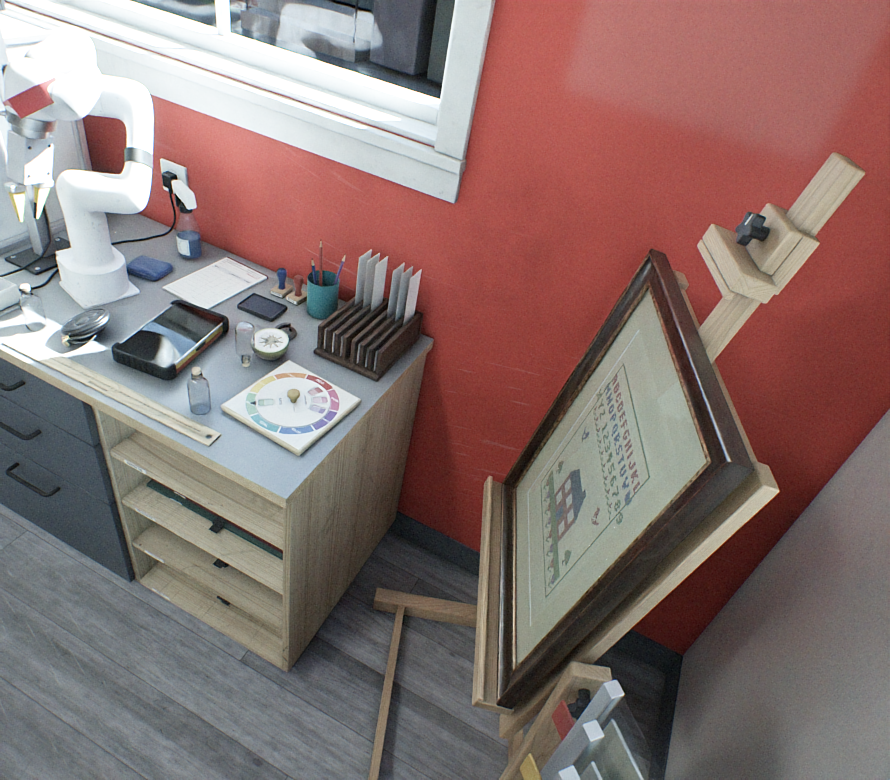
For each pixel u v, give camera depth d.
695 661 1.623
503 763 1.553
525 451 1.336
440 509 1.873
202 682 1.580
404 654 1.725
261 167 1.493
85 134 1.692
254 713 1.544
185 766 1.433
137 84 1.293
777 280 0.735
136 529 1.549
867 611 0.947
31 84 1.038
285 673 1.631
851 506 1.141
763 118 1.005
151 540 1.563
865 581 0.988
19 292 1.353
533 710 1.037
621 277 1.248
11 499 1.698
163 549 1.550
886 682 0.833
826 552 1.161
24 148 1.089
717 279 0.752
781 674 1.131
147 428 1.159
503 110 1.176
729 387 1.271
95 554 1.641
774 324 1.167
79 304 1.394
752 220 0.728
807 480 1.304
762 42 0.954
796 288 1.117
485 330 1.459
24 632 1.599
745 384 1.253
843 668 0.946
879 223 1.011
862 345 1.119
